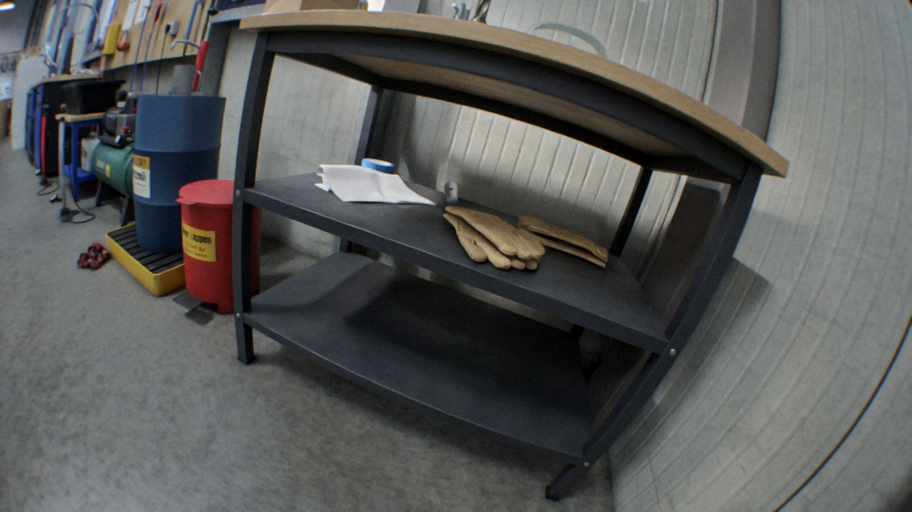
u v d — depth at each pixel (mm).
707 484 380
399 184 881
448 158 1177
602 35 861
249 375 775
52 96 1096
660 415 651
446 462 709
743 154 326
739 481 306
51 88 1050
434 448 741
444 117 1128
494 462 735
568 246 782
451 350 841
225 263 885
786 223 388
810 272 304
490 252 571
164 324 804
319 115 1262
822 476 143
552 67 390
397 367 730
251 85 526
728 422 408
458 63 425
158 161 850
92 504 273
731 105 511
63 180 983
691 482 425
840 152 226
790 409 269
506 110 902
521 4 903
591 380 984
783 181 404
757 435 320
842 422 150
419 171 1223
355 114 1219
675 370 669
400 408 838
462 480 669
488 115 1082
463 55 418
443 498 614
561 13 876
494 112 914
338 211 612
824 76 230
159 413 552
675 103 324
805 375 261
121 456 407
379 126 1149
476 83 705
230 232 856
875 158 138
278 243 1534
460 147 1149
